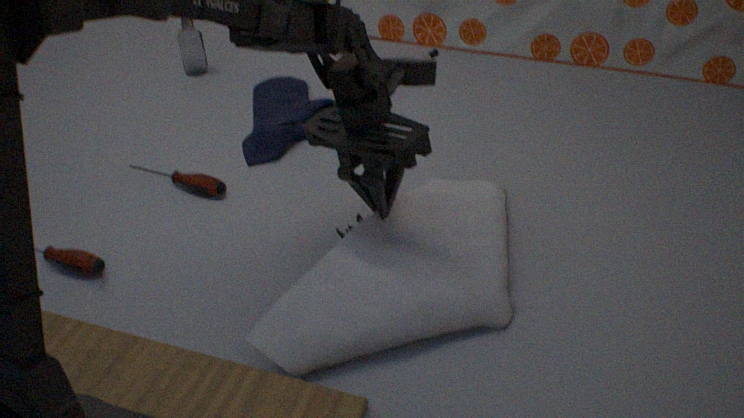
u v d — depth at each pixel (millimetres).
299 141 1061
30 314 464
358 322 720
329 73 703
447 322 741
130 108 1141
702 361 732
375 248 787
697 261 846
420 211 857
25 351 470
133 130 1091
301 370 705
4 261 435
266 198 955
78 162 1027
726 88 1157
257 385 697
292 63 1253
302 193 962
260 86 1185
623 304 795
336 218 920
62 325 763
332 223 912
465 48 1274
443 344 754
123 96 1171
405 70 752
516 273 835
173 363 720
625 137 1052
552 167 998
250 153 1028
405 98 1153
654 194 946
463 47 1274
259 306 801
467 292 752
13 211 427
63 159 1033
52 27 377
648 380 715
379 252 783
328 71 704
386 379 720
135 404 683
